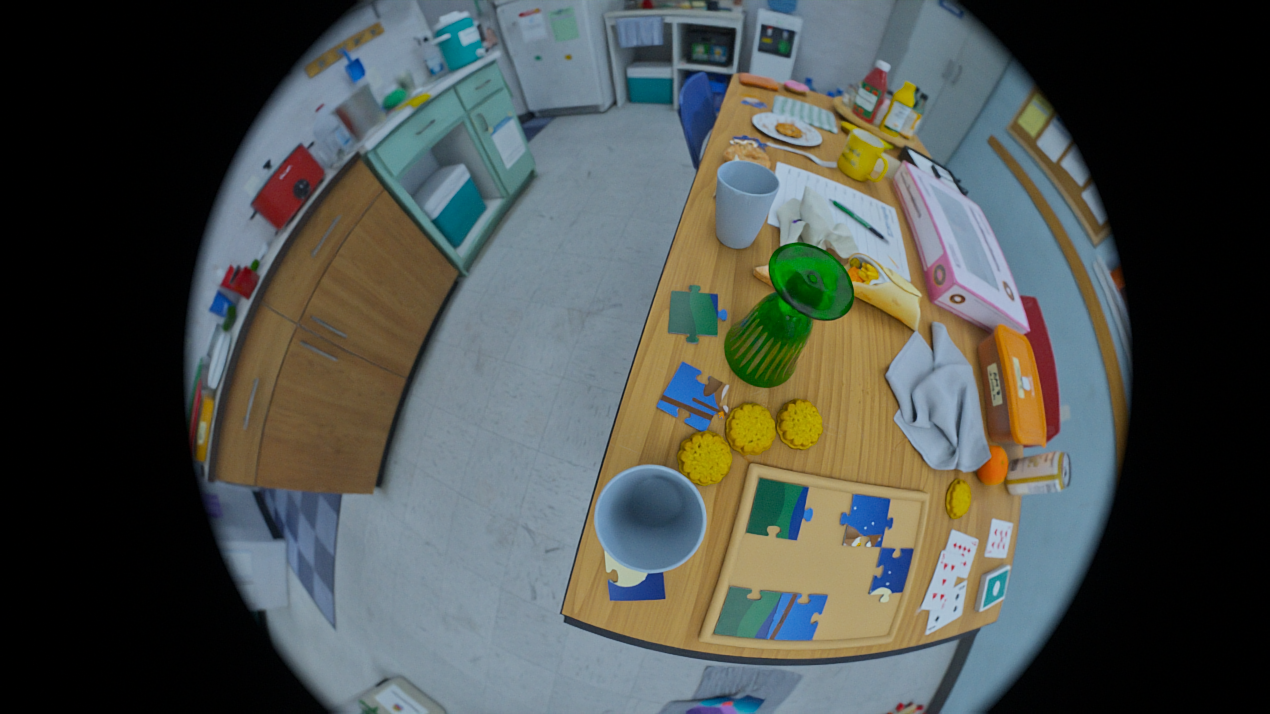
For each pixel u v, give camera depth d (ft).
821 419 0.978
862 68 4.104
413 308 3.319
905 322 1.086
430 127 2.348
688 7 3.543
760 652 0.728
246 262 1.054
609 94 6.001
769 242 1.305
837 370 1.078
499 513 3.122
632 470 0.649
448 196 3.500
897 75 3.058
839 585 0.782
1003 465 0.725
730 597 0.800
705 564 0.869
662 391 1.080
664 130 5.707
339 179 1.504
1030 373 0.795
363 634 2.166
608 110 6.342
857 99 1.632
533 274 4.284
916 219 1.283
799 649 0.697
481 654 2.385
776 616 0.759
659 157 5.246
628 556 0.623
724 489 0.955
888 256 1.275
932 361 1.062
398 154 2.123
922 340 1.099
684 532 0.737
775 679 2.223
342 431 2.355
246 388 0.990
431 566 2.821
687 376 1.085
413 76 2.165
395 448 3.406
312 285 1.671
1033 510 1.710
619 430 1.039
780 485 0.923
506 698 2.119
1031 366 0.807
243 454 0.900
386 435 3.143
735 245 1.257
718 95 5.794
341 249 1.920
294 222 1.241
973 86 2.017
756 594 0.804
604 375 3.678
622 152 5.383
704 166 1.534
